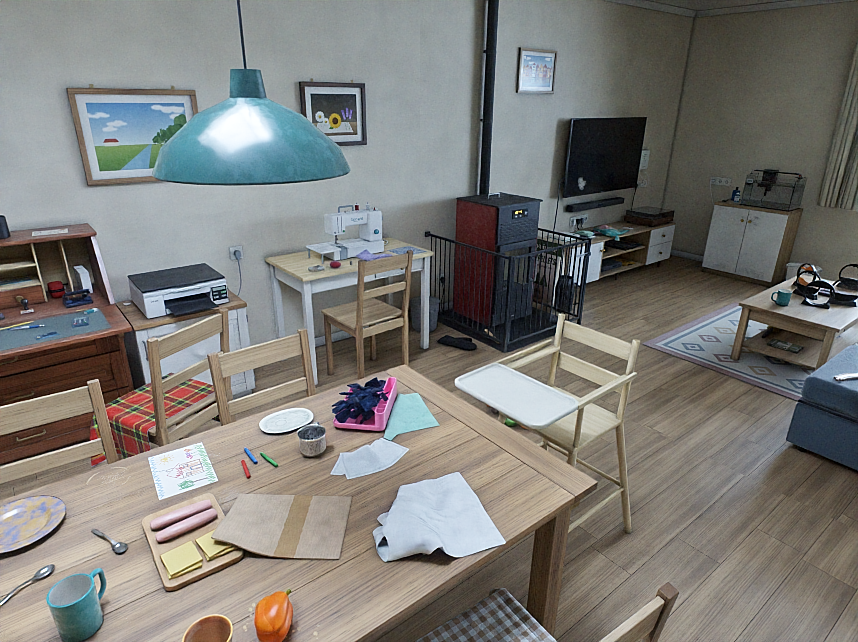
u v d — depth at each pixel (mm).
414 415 1801
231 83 1030
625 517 2312
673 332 4372
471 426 1747
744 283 5599
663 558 2215
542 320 4595
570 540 2301
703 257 6309
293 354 2126
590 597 2038
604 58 5125
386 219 4134
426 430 1724
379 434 1701
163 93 2951
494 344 4134
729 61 5653
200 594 1147
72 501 1406
